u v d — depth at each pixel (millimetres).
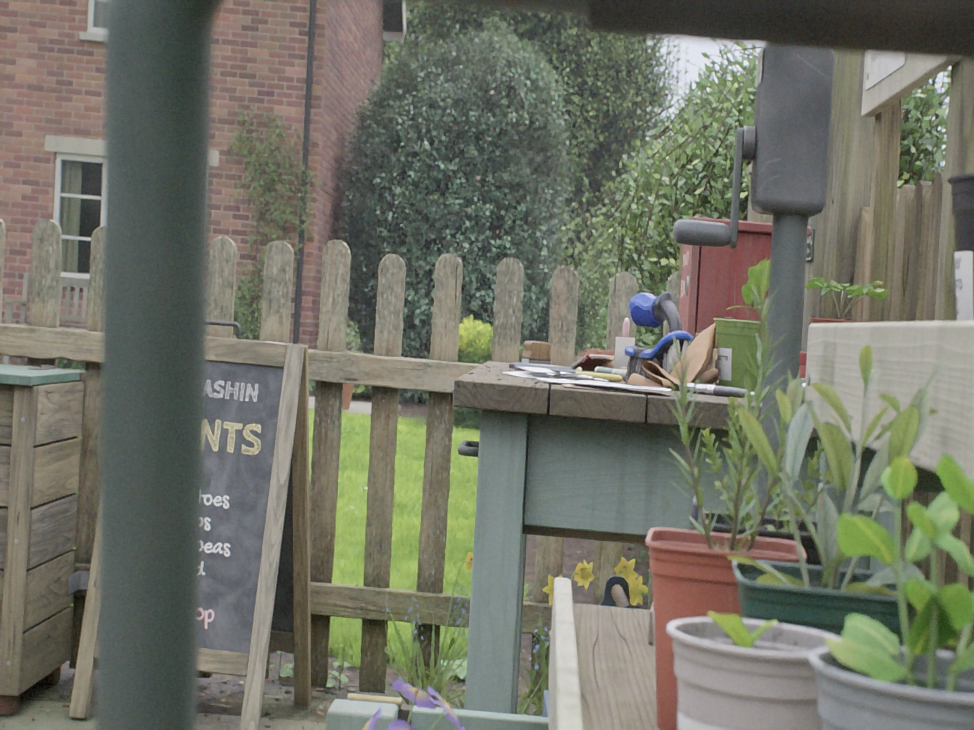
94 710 4372
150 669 416
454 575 6745
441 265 4715
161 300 402
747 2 385
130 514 410
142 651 415
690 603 956
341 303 4723
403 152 21411
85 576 4706
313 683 4739
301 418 4413
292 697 4699
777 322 1846
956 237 1122
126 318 403
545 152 21830
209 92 404
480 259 21171
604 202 30973
